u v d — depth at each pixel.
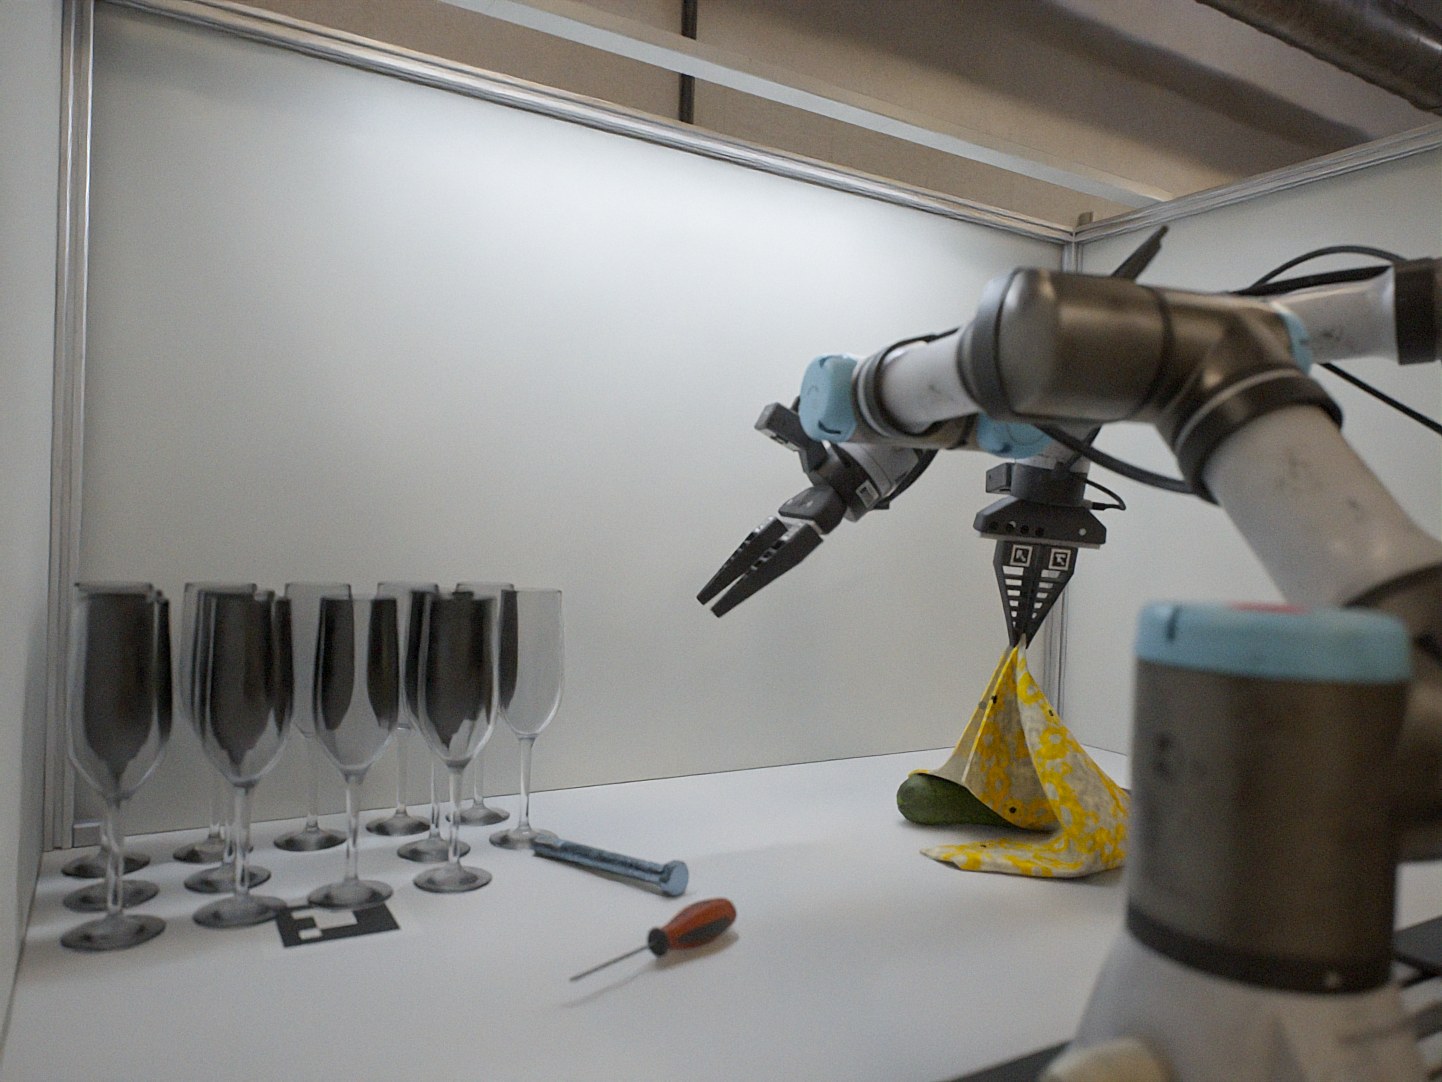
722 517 1.130
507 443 1.001
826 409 0.705
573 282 1.031
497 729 1.006
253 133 0.876
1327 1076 0.328
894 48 2.522
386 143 0.932
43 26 0.613
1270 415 0.499
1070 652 1.391
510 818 0.934
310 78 0.897
